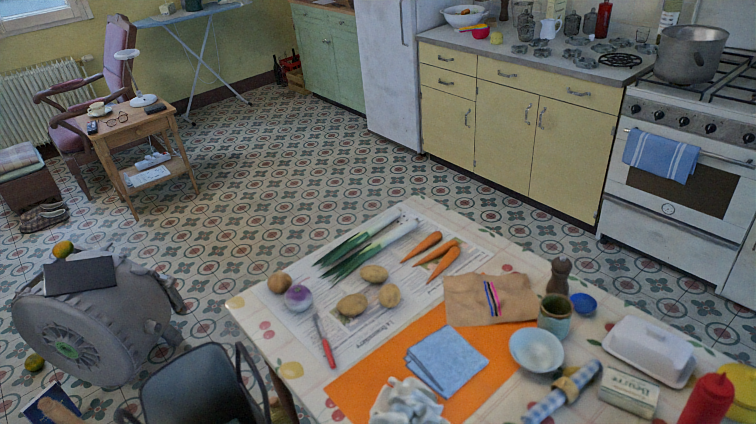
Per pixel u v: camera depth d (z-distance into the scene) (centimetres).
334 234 275.1
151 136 343.6
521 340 108.1
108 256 191.4
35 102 337.3
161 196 327.5
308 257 143.3
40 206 314.0
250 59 469.6
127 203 296.6
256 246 272.4
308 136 383.7
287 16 476.5
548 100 232.7
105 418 190.2
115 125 276.1
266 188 323.6
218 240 280.4
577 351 108.0
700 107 180.8
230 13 439.6
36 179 315.7
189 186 335.2
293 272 138.4
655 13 232.8
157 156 320.8
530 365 104.5
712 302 210.4
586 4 256.4
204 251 273.0
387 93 327.4
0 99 349.5
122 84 322.2
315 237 274.4
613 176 221.0
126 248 282.1
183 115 437.7
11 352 223.3
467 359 107.5
